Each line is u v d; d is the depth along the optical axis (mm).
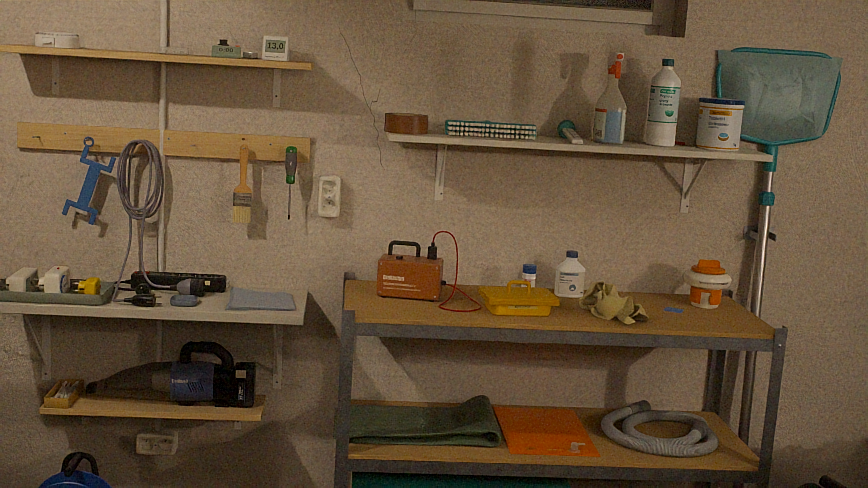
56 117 2973
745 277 3204
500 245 3132
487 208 3109
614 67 2938
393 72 3016
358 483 2834
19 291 2777
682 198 3140
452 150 3069
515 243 3134
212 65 2977
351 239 3097
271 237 3080
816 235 3195
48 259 3046
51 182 3006
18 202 3010
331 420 3197
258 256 3088
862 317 3255
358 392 3186
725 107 2932
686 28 3051
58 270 2834
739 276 3202
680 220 3156
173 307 2831
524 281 2834
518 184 3102
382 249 3110
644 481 3306
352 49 2995
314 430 3199
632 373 3236
